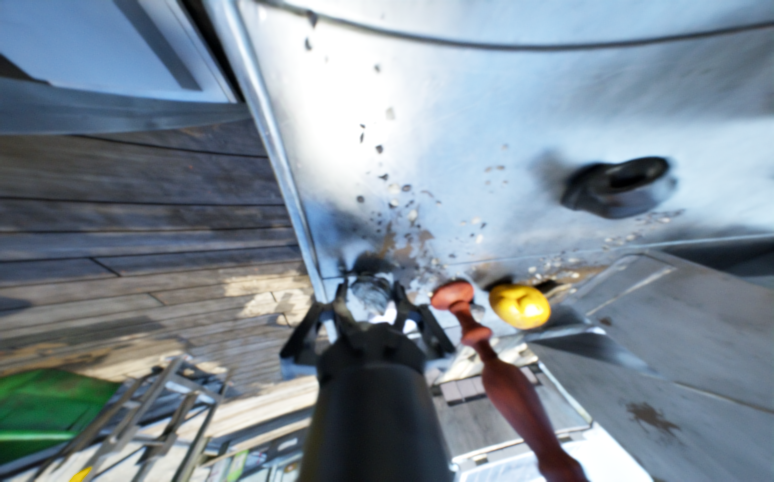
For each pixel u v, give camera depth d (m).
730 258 0.402
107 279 1.126
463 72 0.128
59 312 1.204
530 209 0.221
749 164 0.246
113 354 1.507
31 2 0.487
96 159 0.815
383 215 0.182
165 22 0.563
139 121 0.350
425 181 0.169
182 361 1.684
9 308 1.142
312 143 0.133
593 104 0.162
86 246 1.004
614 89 0.159
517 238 0.250
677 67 0.162
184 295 1.291
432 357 0.148
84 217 0.929
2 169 0.815
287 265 1.307
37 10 0.492
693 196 0.265
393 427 0.082
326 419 0.089
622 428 0.403
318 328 0.173
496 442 0.615
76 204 0.896
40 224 0.928
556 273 0.334
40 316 1.199
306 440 0.093
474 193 0.189
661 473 0.377
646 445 0.382
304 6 0.101
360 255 0.210
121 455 2.560
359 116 0.129
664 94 0.172
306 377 2.627
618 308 0.372
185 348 1.638
